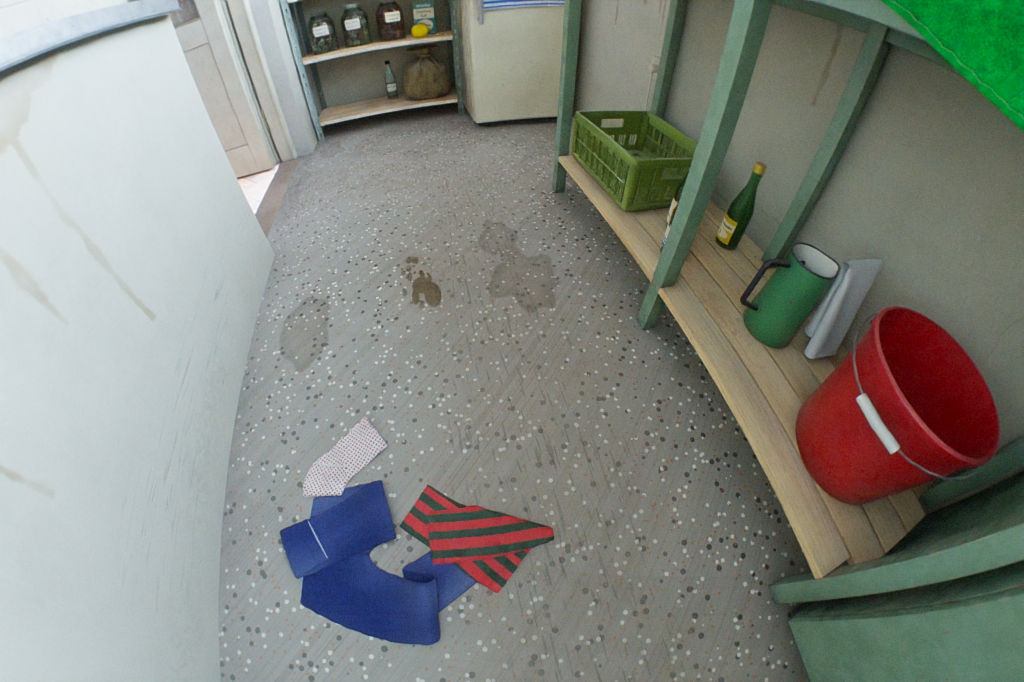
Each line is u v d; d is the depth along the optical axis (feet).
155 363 1.772
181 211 2.180
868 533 1.382
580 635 1.666
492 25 4.538
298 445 2.435
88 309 1.294
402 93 6.643
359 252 3.803
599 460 2.346
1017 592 0.362
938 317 1.465
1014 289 0.950
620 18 3.997
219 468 2.190
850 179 1.925
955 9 0.375
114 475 1.271
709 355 2.230
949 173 1.207
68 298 1.166
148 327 1.753
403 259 3.693
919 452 1.004
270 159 5.266
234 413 2.563
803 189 2.223
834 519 1.479
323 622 1.697
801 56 1.942
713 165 1.838
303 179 5.071
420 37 5.220
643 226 3.137
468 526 2.084
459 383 2.760
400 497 2.217
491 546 2.006
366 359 2.915
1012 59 0.294
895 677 0.698
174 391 1.906
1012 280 0.955
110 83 1.350
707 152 1.791
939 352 1.305
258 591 1.773
